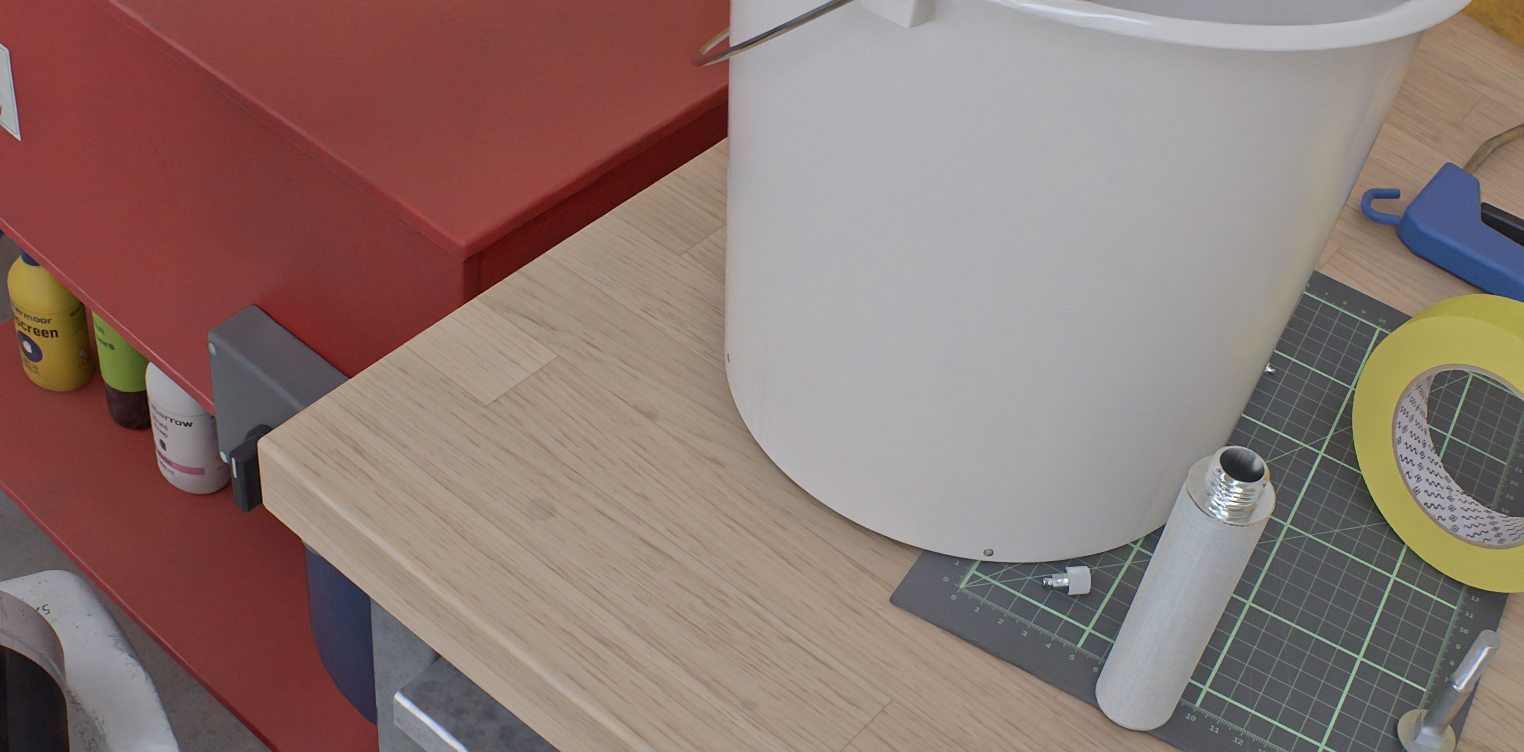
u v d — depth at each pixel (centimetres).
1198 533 58.9
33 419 159.0
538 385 74.9
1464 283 88.7
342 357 94.2
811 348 66.9
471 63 91.2
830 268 63.6
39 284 153.8
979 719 65.8
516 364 75.6
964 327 61.9
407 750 83.7
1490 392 82.3
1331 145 57.9
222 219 95.6
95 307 112.6
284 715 141.0
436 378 74.4
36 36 100.4
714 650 66.5
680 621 67.3
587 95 90.5
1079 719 66.4
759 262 67.6
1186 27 50.7
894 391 65.4
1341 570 72.9
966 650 68.0
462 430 72.6
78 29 96.5
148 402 158.0
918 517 69.4
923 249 60.3
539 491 70.8
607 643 66.1
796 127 61.2
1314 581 72.3
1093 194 56.7
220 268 98.5
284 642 146.1
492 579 67.4
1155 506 70.7
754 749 63.6
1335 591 72.1
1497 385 82.8
